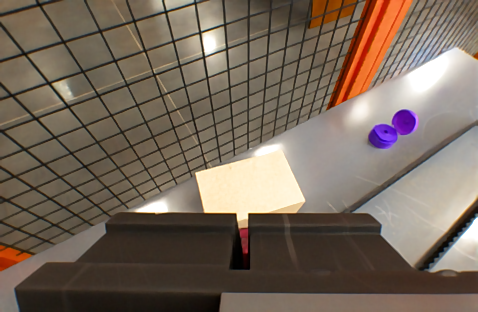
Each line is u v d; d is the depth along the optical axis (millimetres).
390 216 323
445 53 511
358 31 677
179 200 341
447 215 322
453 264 290
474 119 412
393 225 317
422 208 328
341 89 834
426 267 275
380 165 366
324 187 348
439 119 413
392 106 431
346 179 354
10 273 293
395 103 435
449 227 314
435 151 354
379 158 373
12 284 286
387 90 453
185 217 50
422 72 479
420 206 330
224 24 454
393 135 374
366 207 331
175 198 343
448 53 511
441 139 390
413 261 293
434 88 454
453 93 446
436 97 441
